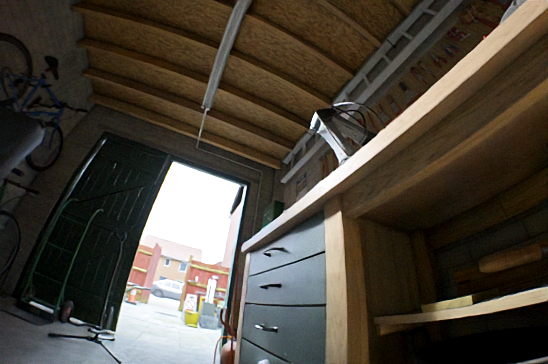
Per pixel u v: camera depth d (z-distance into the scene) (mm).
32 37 717
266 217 2355
